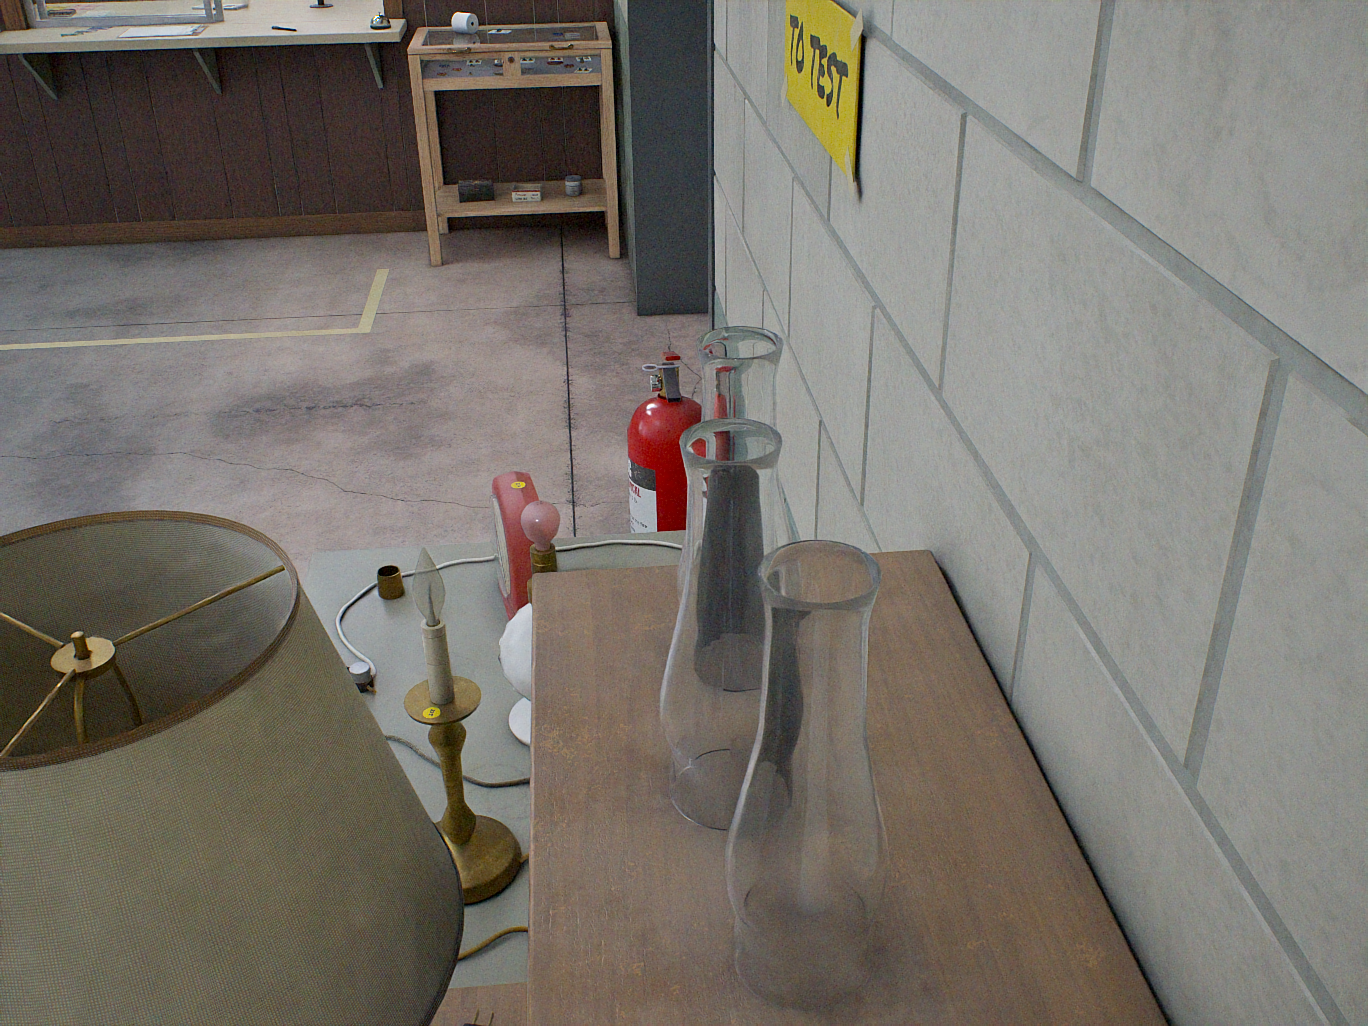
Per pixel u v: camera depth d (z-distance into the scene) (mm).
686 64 4591
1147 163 572
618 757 750
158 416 4295
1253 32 478
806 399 1451
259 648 798
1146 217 576
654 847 687
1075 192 658
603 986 609
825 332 1318
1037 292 714
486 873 1355
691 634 856
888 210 1032
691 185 4801
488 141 5840
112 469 3969
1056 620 715
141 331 4961
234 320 5055
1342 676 445
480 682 1679
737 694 799
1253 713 507
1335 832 455
